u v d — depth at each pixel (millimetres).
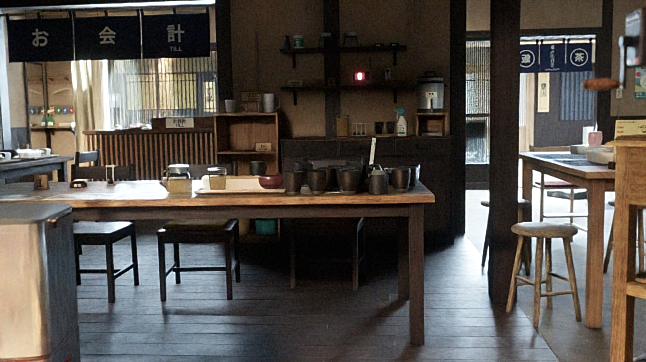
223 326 3001
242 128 5273
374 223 4844
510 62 3171
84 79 8344
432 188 4779
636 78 7834
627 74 7843
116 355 2655
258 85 5241
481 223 5684
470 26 7947
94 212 2736
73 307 1830
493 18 3187
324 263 4251
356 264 3551
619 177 2077
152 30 5331
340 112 5204
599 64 7856
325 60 5168
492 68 3229
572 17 7832
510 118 3198
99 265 4317
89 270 3596
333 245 4839
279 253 4590
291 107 5236
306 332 2895
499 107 3197
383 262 4246
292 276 3626
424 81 4892
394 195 2621
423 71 5115
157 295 3551
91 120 8265
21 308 1590
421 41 5093
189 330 2953
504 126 3204
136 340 2832
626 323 2098
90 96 8241
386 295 3465
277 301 3392
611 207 6462
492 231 3276
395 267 4102
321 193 2702
